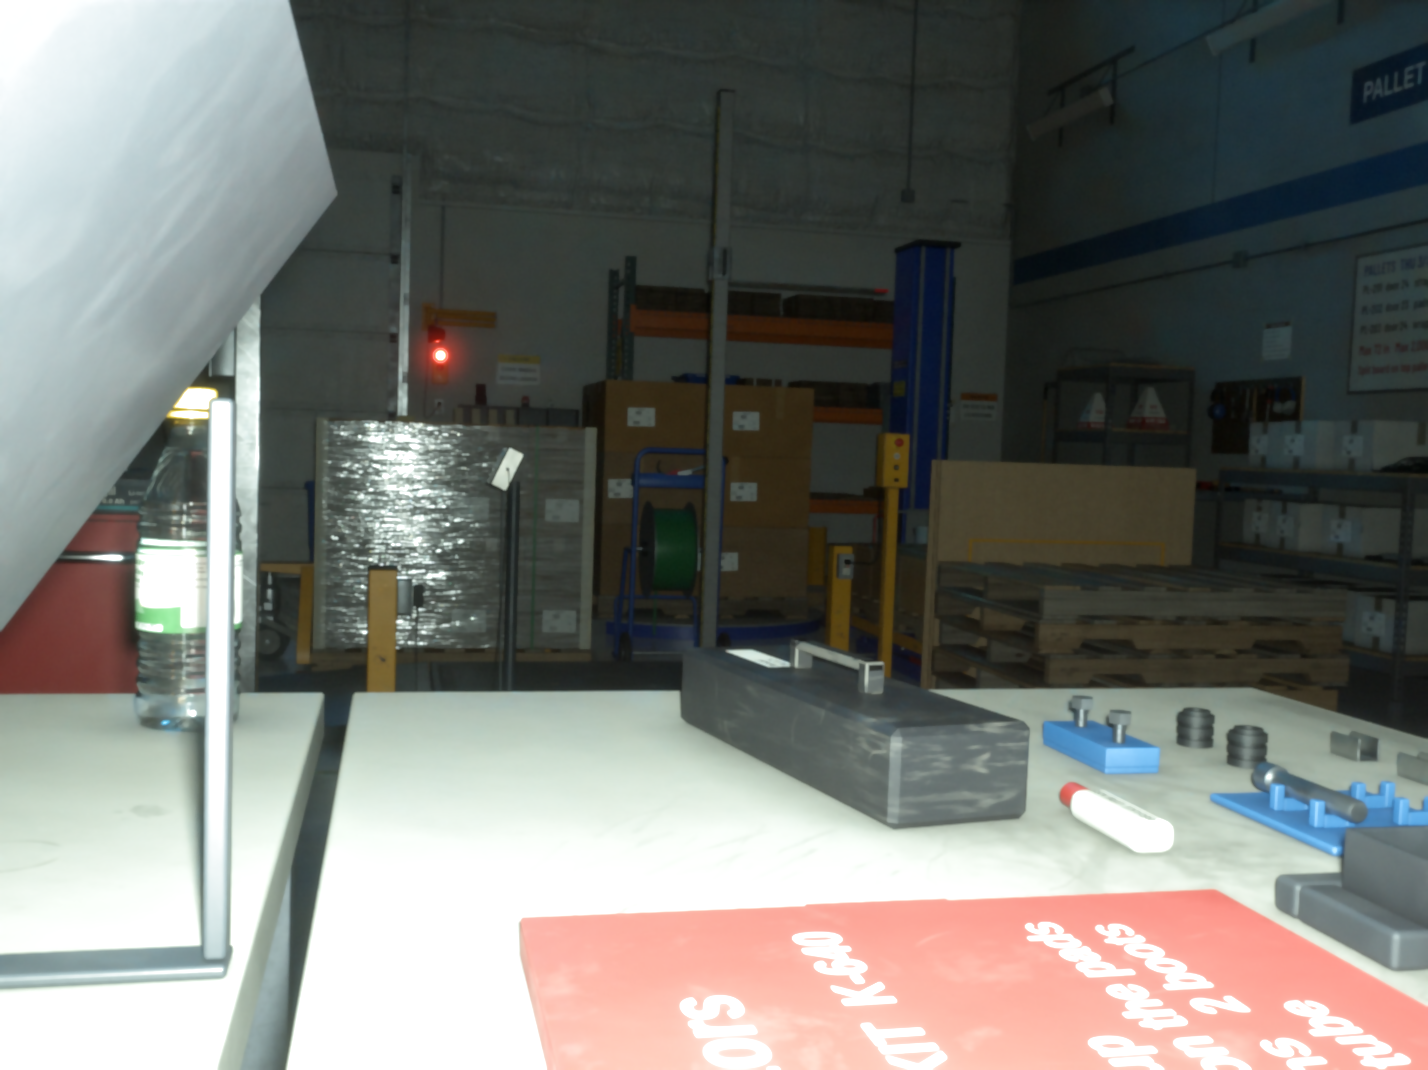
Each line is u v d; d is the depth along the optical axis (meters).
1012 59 11.981
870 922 0.527
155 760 0.809
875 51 11.661
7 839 0.646
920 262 8.476
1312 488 7.988
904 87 11.765
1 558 0.414
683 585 6.630
